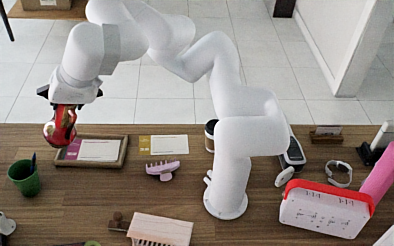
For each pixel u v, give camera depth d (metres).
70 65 0.659
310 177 1.085
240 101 0.855
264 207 0.998
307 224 0.937
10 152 1.089
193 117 2.587
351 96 2.853
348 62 2.625
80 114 2.542
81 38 0.613
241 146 0.779
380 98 2.877
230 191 0.895
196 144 1.158
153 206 0.979
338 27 2.824
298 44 3.421
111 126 1.195
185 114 2.605
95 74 0.694
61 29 3.373
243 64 3.120
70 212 0.951
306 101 2.795
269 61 3.178
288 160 1.057
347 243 0.932
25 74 2.841
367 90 2.945
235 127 0.781
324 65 3.047
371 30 2.435
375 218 0.992
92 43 0.619
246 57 3.204
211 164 1.100
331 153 1.163
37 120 2.473
